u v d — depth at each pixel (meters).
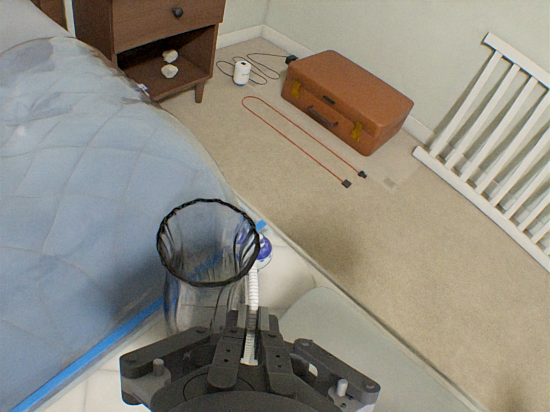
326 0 1.578
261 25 1.908
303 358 0.179
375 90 1.496
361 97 1.425
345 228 1.200
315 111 1.509
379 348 0.407
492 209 1.393
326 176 1.338
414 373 0.393
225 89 1.554
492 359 0.983
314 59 1.551
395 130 1.553
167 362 0.155
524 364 0.988
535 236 1.300
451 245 1.263
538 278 1.263
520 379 0.949
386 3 1.388
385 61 1.561
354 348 0.401
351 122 1.413
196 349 0.178
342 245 1.153
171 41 1.396
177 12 0.946
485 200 1.406
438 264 1.190
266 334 0.192
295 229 1.152
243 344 0.200
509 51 1.114
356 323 0.423
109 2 0.789
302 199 1.239
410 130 1.658
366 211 1.272
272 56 1.844
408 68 1.500
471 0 1.128
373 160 1.464
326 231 1.174
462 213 1.393
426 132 1.601
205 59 1.309
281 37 1.883
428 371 0.403
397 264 1.152
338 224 1.205
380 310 1.029
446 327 1.033
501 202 1.485
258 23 1.888
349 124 1.423
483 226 1.376
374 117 1.350
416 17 1.334
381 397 0.367
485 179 1.376
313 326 0.409
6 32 0.499
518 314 1.121
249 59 1.772
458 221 1.356
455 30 1.248
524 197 1.285
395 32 1.443
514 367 0.975
